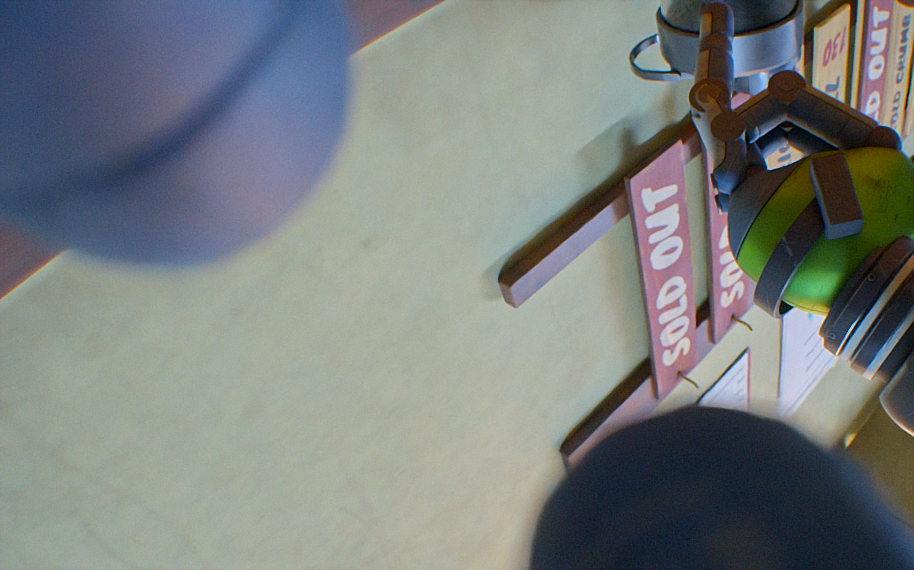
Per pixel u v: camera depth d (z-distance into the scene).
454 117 0.450
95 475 0.379
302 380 0.459
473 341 0.560
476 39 0.433
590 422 0.728
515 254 0.549
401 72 0.408
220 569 0.476
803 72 0.735
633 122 0.576
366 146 0.415
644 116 0.582
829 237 0.270
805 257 0.275
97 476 0.380
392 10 0.365
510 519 0.714
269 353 0.432
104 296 0.342
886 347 0.262
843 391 1.397
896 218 0.271
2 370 0.317
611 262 0.641
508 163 0.501
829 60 0.702
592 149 0.556
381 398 0.517
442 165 0.462
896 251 0.263
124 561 0.416
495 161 0.492
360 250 0.447
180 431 0.409
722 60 0.327
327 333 0.457
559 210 0.561
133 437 0.387
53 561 0.379
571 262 0.601
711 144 0.322
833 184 0.263
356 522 0.556
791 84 0.300
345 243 0.436
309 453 0.491
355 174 0.419
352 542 0.563
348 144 0.406
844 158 0.264
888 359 0.268
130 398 0.376
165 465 0.411
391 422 0.535
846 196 0.260
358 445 0.521
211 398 0.415
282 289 0.419
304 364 0.455
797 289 0.288
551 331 0.624
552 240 0.560
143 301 0.359
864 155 0.279
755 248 0.294
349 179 0.418
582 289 0.628
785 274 0.279
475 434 0.613
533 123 0.500
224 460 0.441
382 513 0.573
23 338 0.319
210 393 0.414
